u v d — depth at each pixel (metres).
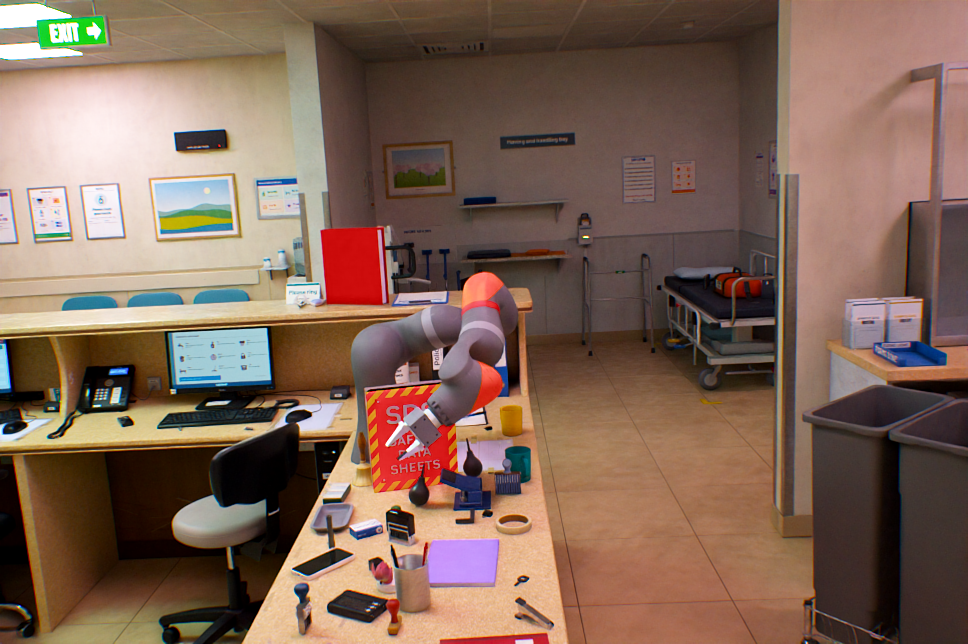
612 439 5.345
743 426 5.453
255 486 2.921
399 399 2.506
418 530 2.259
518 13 5.695
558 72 7.793
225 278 7.206
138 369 3.848
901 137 3.526
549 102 7.844
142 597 3.637
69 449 3.229
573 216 8.029
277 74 6.899
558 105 7.847
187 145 6.975
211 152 7.030
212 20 5.330
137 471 3.939
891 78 3.484
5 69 6.915
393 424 2.515
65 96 6.981
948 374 3.116
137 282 7.235
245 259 7.187
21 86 6.977
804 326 3.683
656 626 3.185
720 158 7.892
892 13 3.438
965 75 3.473
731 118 7.823
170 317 3.497
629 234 8.045
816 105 3.512
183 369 3.612
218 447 3.905
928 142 3.526
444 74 7.826
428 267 8.063
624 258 8.088
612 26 6.477
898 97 3.497
